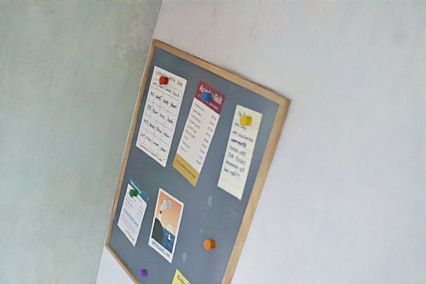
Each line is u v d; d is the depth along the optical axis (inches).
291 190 35.24
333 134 32.60
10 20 41.32
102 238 56.47
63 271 54.93
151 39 50.59
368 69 30.58
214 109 41.63
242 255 38.79
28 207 49.41
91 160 51.87
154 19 49.88
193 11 45.32
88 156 51.48
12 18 41.36
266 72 37.70
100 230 55.89
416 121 27.79
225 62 41.46
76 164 50.98
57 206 51.44
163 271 46.47
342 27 32.25
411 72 28.12
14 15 41.36
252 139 37.96
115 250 53.88
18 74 43.75
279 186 36.15
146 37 50.17
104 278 56.68
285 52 36.25
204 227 41.98
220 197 40.56
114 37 48.11
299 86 35.09
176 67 46.25
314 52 34.11
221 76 41.18
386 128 29.42
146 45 50.53
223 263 39.88
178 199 45.03
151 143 48.89
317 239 33.16
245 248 38.57
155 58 49.16
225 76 40.39
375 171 29.90
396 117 28.89
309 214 33.84
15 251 50.26
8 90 43.73
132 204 51.27
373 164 30.05
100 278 57.49
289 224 35.20
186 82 44.90
